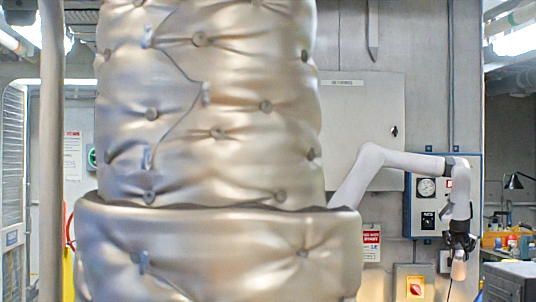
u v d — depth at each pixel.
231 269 1.341
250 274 1.345
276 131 1.418
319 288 1.395
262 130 1.406
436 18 4.072
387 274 4.047
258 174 1.397
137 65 1.410
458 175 3.597
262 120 1.406
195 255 1.340
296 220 1.377
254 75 1.400
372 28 4.006
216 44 1.393
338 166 3.759
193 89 1.386
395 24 4.062
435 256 4.060
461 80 4.075
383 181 3.769
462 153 3.957
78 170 8.211
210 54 1.389
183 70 1.388
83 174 8.214
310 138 1.471
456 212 3.666
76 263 1.516
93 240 1.415
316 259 1.402
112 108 1.442
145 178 1.399
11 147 8.227
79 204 1.458
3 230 6.405
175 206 1.359
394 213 4.052
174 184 1.383
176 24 1.394
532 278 2.189
